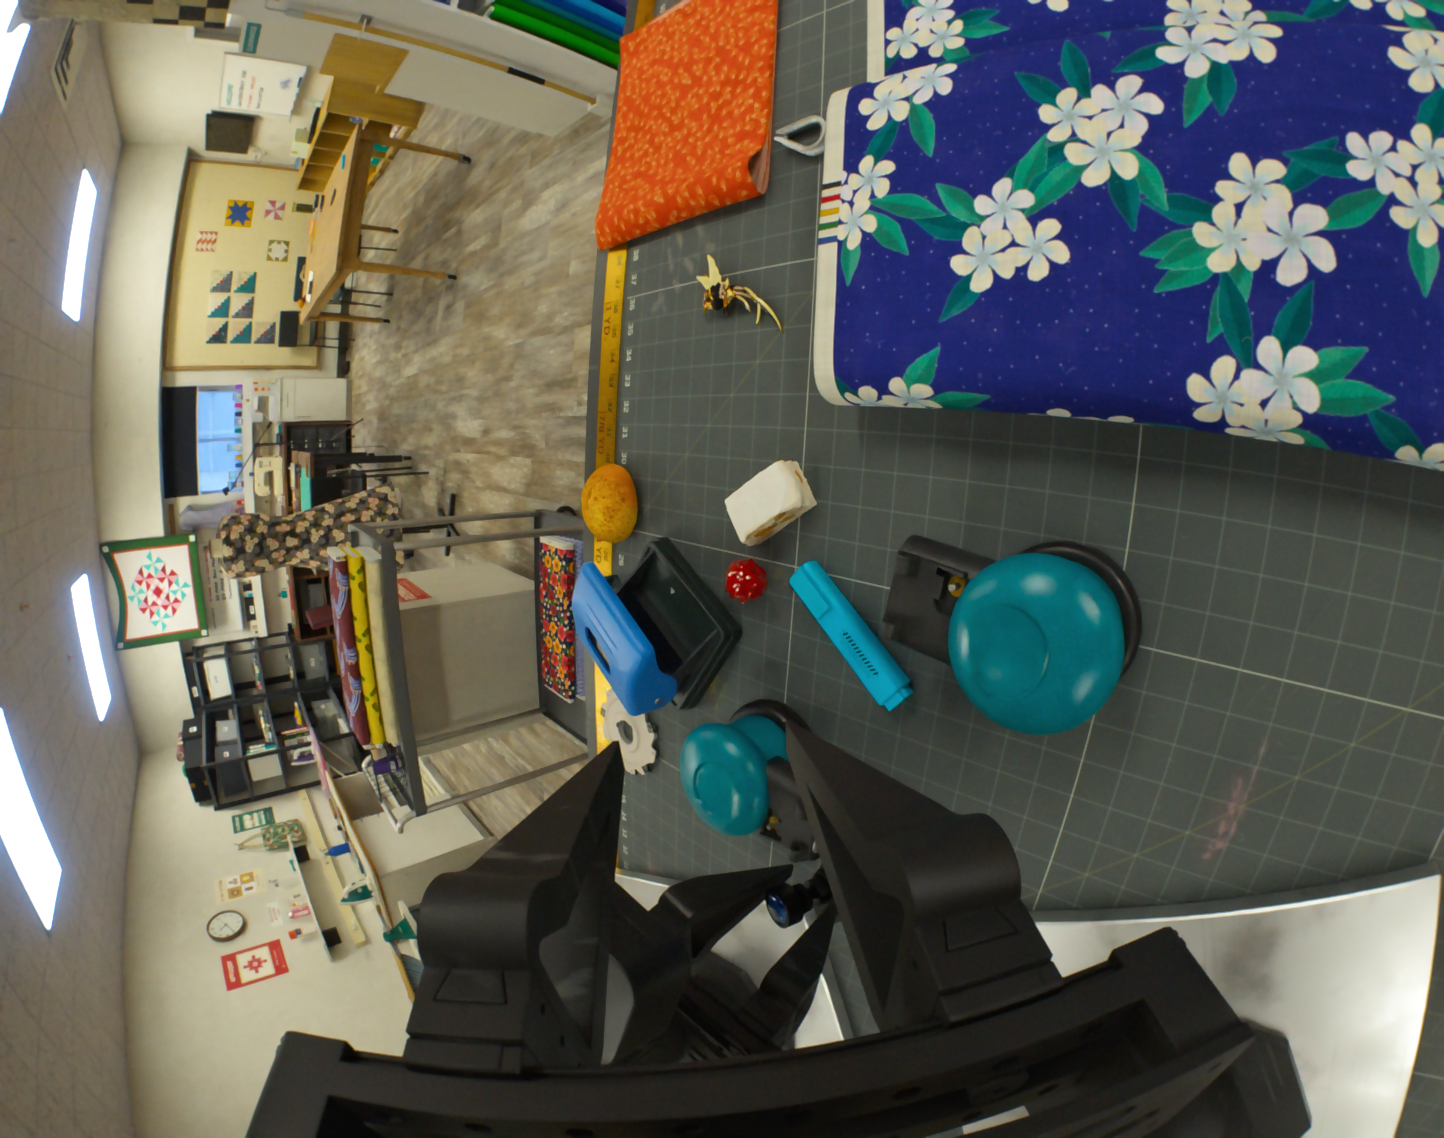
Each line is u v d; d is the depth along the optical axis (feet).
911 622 1.022
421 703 6.675
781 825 1.290
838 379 1.129
